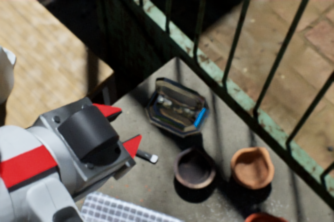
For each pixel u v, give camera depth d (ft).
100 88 3.850
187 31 6.759
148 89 3.339
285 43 3.082
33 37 3.955
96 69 3.827
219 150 3.157
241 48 6.632
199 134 3.203
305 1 2.700
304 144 6.082
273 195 3.035
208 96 3.306
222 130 3.209
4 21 4.022
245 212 2.999
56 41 3.935
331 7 6.872
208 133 3.204
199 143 3.179
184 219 2.993
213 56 6.596
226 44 6.663
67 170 1.365
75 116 1.414
